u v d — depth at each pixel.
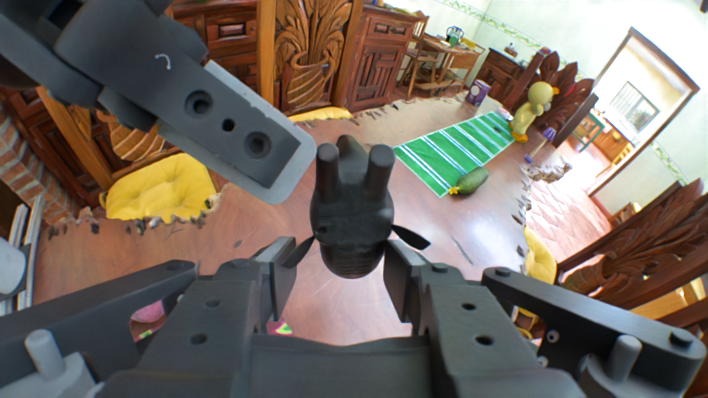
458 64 2.276
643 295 0.327
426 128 0.719
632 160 1.861
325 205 0.093
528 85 2.347
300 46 0.799
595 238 1.969
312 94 1.042
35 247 0.207
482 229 0.506
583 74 1.991
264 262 0.067
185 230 0.345
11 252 0.143
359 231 0.096
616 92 3.959
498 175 0.666
